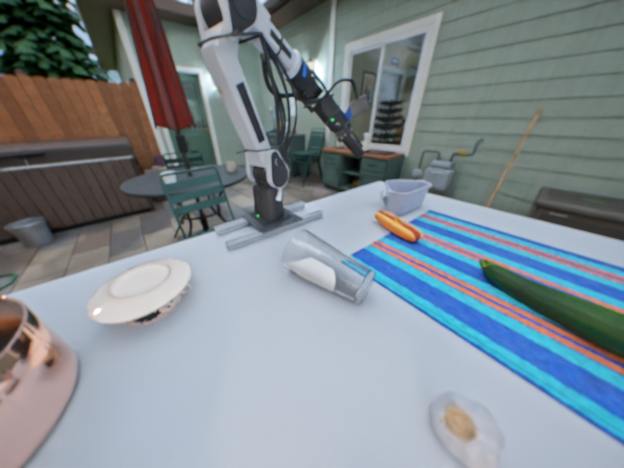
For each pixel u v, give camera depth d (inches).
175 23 141.14
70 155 86.35
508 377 8.97
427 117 98.27
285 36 150.97
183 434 7.48
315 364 9.59
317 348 10.26
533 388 8.58
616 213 52.39
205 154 188.78
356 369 9.37
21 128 117.29
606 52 58.44
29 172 81.41
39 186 84.52
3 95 109.46
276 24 146.82
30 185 82.86
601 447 6.99
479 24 75.62
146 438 7.39
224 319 11.83
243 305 12.71
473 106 84.47
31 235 80.56
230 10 11.26
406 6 90.61
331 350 10.16
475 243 18.27
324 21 123.06
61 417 7.94
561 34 63.02
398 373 9.20
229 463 6.83
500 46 73.59
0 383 6.18
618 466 6.59
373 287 13.91
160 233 91.81
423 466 6.71
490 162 85.94
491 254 16.77
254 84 189.66
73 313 12.31
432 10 84.48
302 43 141.00
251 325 11.46
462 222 21.95
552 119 69.94
